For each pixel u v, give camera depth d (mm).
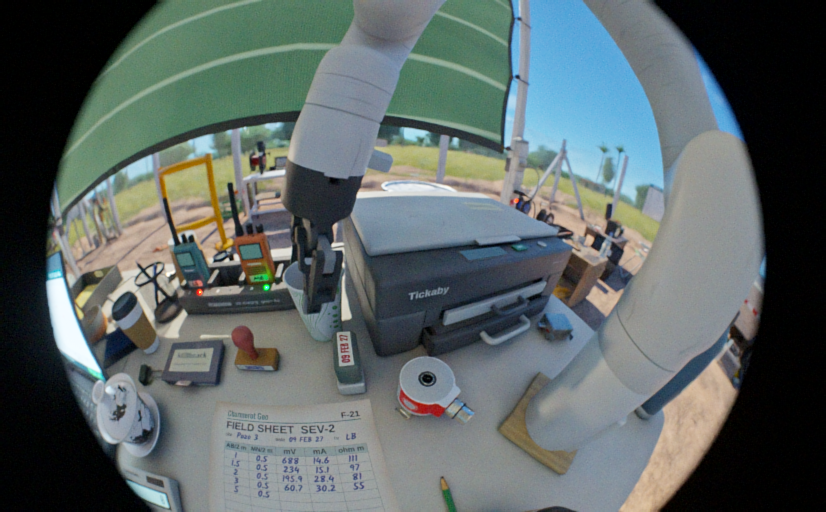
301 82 362
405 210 359
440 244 267
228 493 68
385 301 216
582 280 1318
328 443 161
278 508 78
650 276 75
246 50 249
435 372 205
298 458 137
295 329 297
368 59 104
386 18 85
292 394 205
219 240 1974
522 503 95
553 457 131
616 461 92
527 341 308
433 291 235
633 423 129
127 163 209
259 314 308
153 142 247
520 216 415
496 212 414
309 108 125
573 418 117
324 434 170
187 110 263
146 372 125
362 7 76
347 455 153
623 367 86
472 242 286
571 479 101
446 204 419
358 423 189
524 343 305
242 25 194
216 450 106
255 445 133
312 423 178
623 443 110
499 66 473
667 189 69
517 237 310
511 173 710
